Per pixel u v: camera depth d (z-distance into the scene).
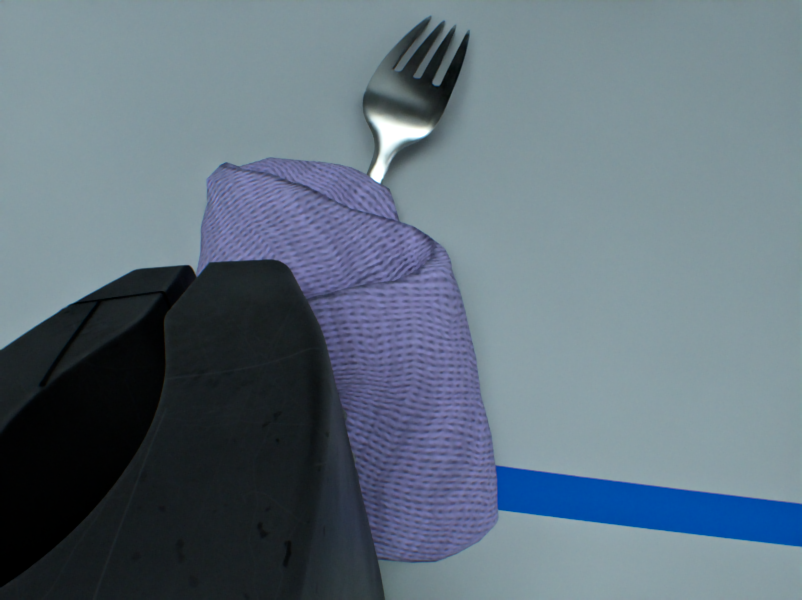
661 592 0.192
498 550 0.194
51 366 0.098
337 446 0.089
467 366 0.178
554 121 0.232
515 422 0.204
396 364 0.169
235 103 0.229
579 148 0.229
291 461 0.076
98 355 0.103
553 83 0.236
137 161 0.222
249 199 0.189
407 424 0.175
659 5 0.247
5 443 0.087
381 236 0.183
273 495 0.073
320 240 0.182
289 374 0.090
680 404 0.207
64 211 0.216
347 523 0.091
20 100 0.227
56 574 0.067
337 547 0.083
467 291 0.214
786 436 0.205
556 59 0.238
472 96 0.233
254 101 0.230
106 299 0.118
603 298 0.215
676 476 0.201
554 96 0.234
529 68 0.237
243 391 0.088
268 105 0.229
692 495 0.199
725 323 0.214
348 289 0.171
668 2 0.247
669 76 0.238
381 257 0.185
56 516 0.097
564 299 0.215
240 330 0.103
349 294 0.170
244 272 0.124
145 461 0.079
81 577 0.067
